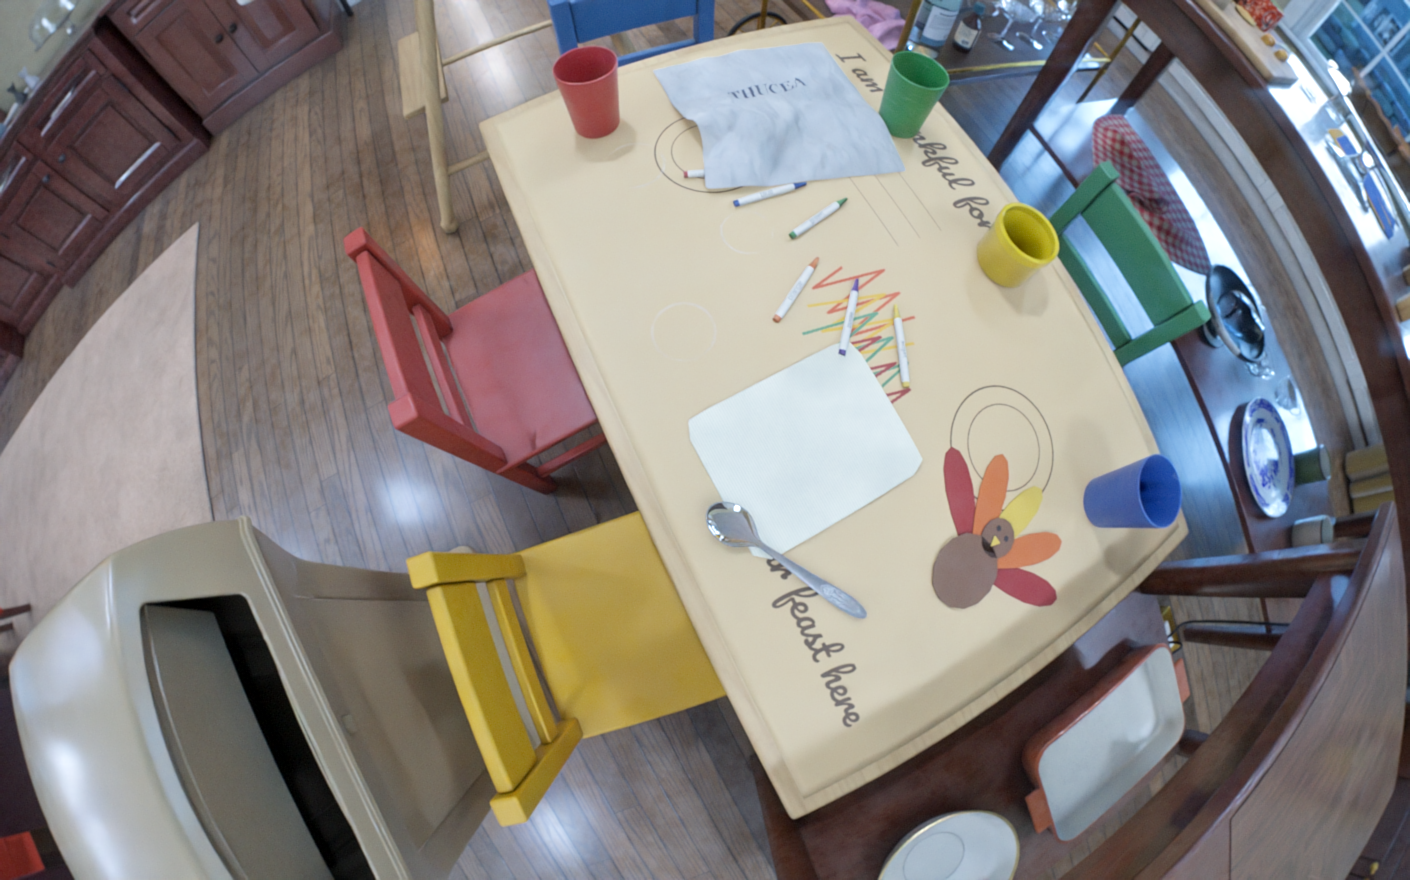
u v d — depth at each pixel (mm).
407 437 1047
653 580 705
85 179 932
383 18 1384
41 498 1021
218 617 526
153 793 189
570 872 859
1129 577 467
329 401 1067
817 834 632
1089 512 474
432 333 678
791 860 510
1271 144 372
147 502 1016
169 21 767
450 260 1131
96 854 153
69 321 1182
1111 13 526
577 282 541
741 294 535
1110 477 444
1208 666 894
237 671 641
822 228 552
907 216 556
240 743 322
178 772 226
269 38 1116
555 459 906
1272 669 282
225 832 235
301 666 391
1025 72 904
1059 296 536
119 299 1170
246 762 315
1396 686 167
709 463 496
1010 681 451
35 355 1165
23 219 775
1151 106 1287
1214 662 895
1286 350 1077
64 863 387
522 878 853
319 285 1132
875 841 625
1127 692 645
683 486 497
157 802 188
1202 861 174
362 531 1007
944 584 470
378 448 1043
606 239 551
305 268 1146
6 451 1068
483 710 433
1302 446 709
